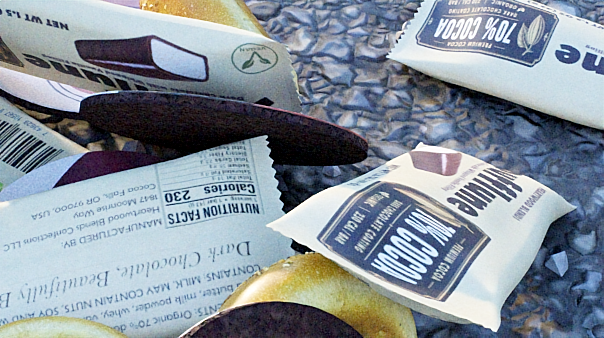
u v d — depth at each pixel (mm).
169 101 363
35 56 419
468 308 308
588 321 406
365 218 328
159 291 360
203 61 384
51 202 378
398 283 312
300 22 518
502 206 383
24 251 368
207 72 388
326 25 518
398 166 386
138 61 395
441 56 486
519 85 472
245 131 391
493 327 299
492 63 479
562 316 407
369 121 474
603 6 540
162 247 365
